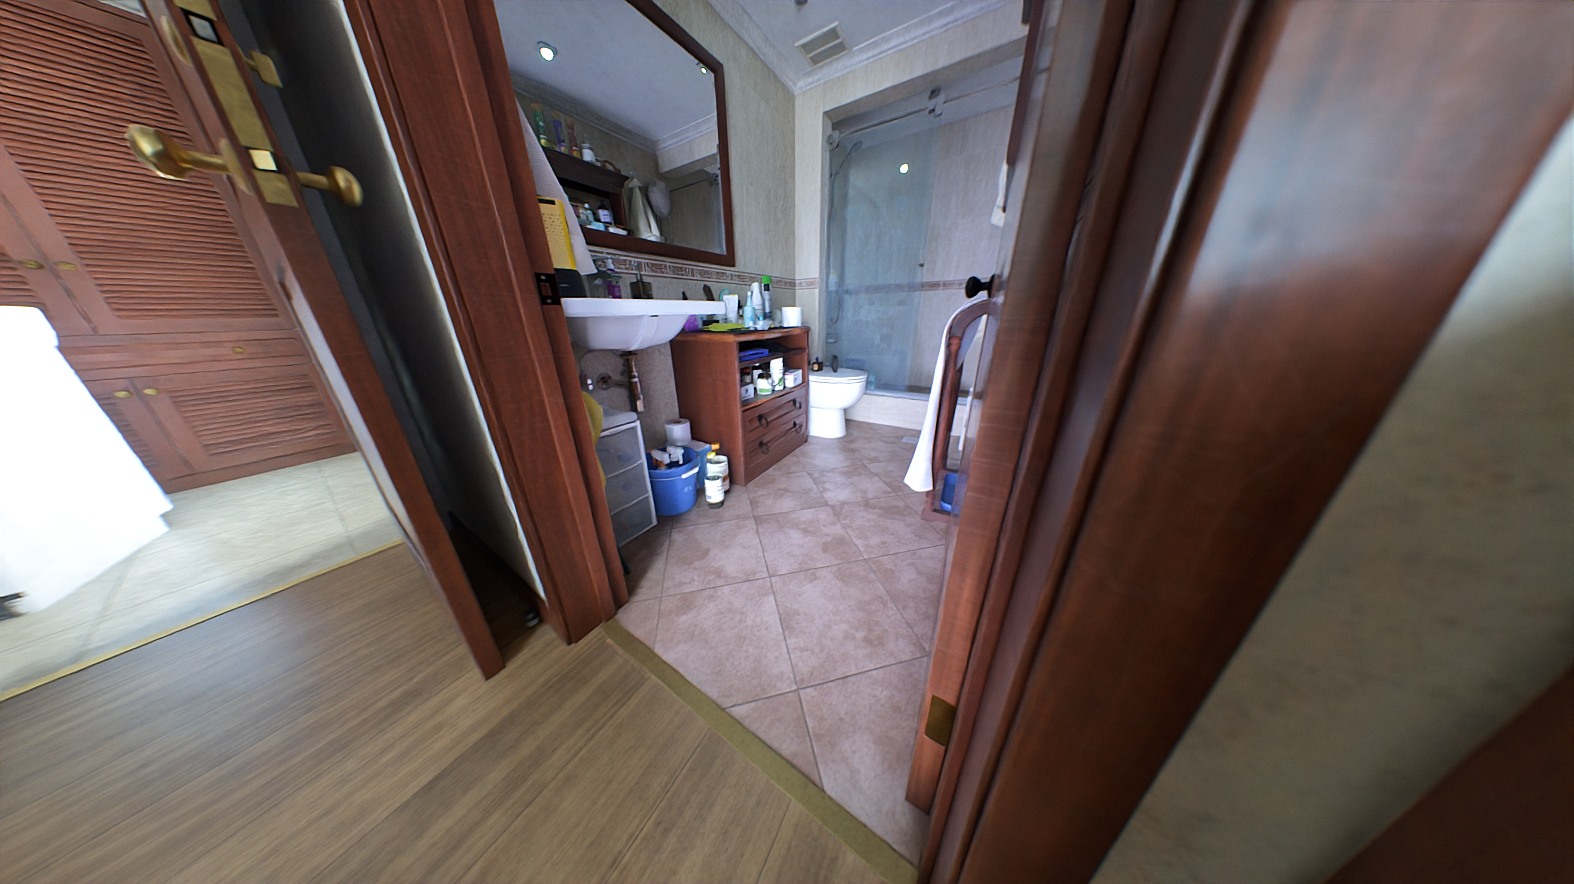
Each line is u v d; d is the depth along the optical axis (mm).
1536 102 82
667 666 764
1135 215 156
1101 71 219
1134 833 202
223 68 393
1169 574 147
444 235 521
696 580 1012
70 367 1389
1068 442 194
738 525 1271
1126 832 205
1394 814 140
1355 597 129
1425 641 123
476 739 641
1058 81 230
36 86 1270
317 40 578
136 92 1410
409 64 463
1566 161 88
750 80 1719
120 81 1383
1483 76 84
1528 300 96
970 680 319
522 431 652
